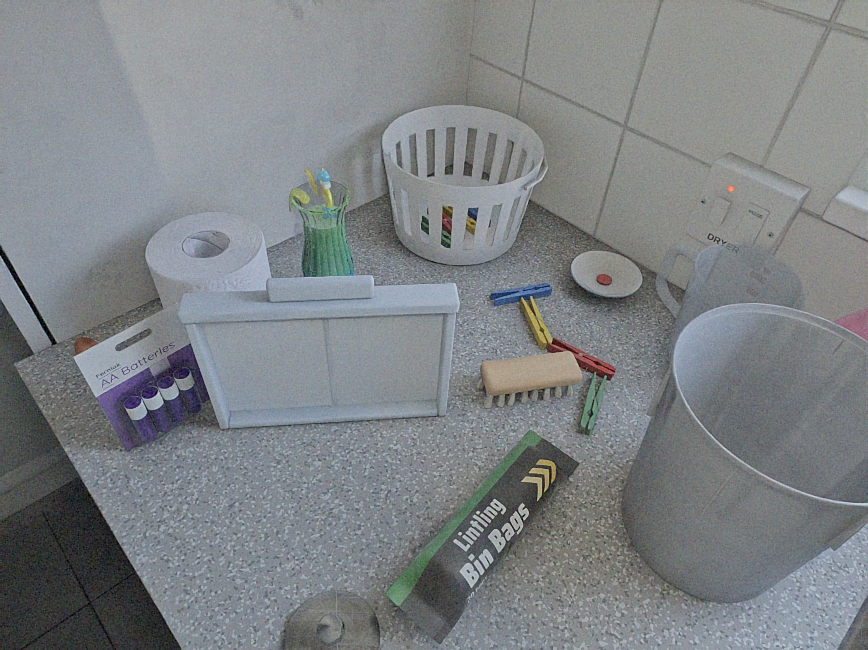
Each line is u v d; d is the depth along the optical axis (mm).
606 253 737
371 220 794
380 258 741
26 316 587
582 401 601
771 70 547
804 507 346
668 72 617
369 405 576
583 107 712
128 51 517
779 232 578
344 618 441
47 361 605
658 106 642
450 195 650
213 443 548
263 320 465
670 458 410
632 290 693
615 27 636
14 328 1211
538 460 490
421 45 736
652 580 480
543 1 684
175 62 549
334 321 497
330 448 550
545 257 757
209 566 471
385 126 769
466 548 436
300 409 569
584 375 625
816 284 606
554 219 815
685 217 679
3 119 482
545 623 453
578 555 491
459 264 734
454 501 519
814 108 535
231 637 436
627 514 501
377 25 676
